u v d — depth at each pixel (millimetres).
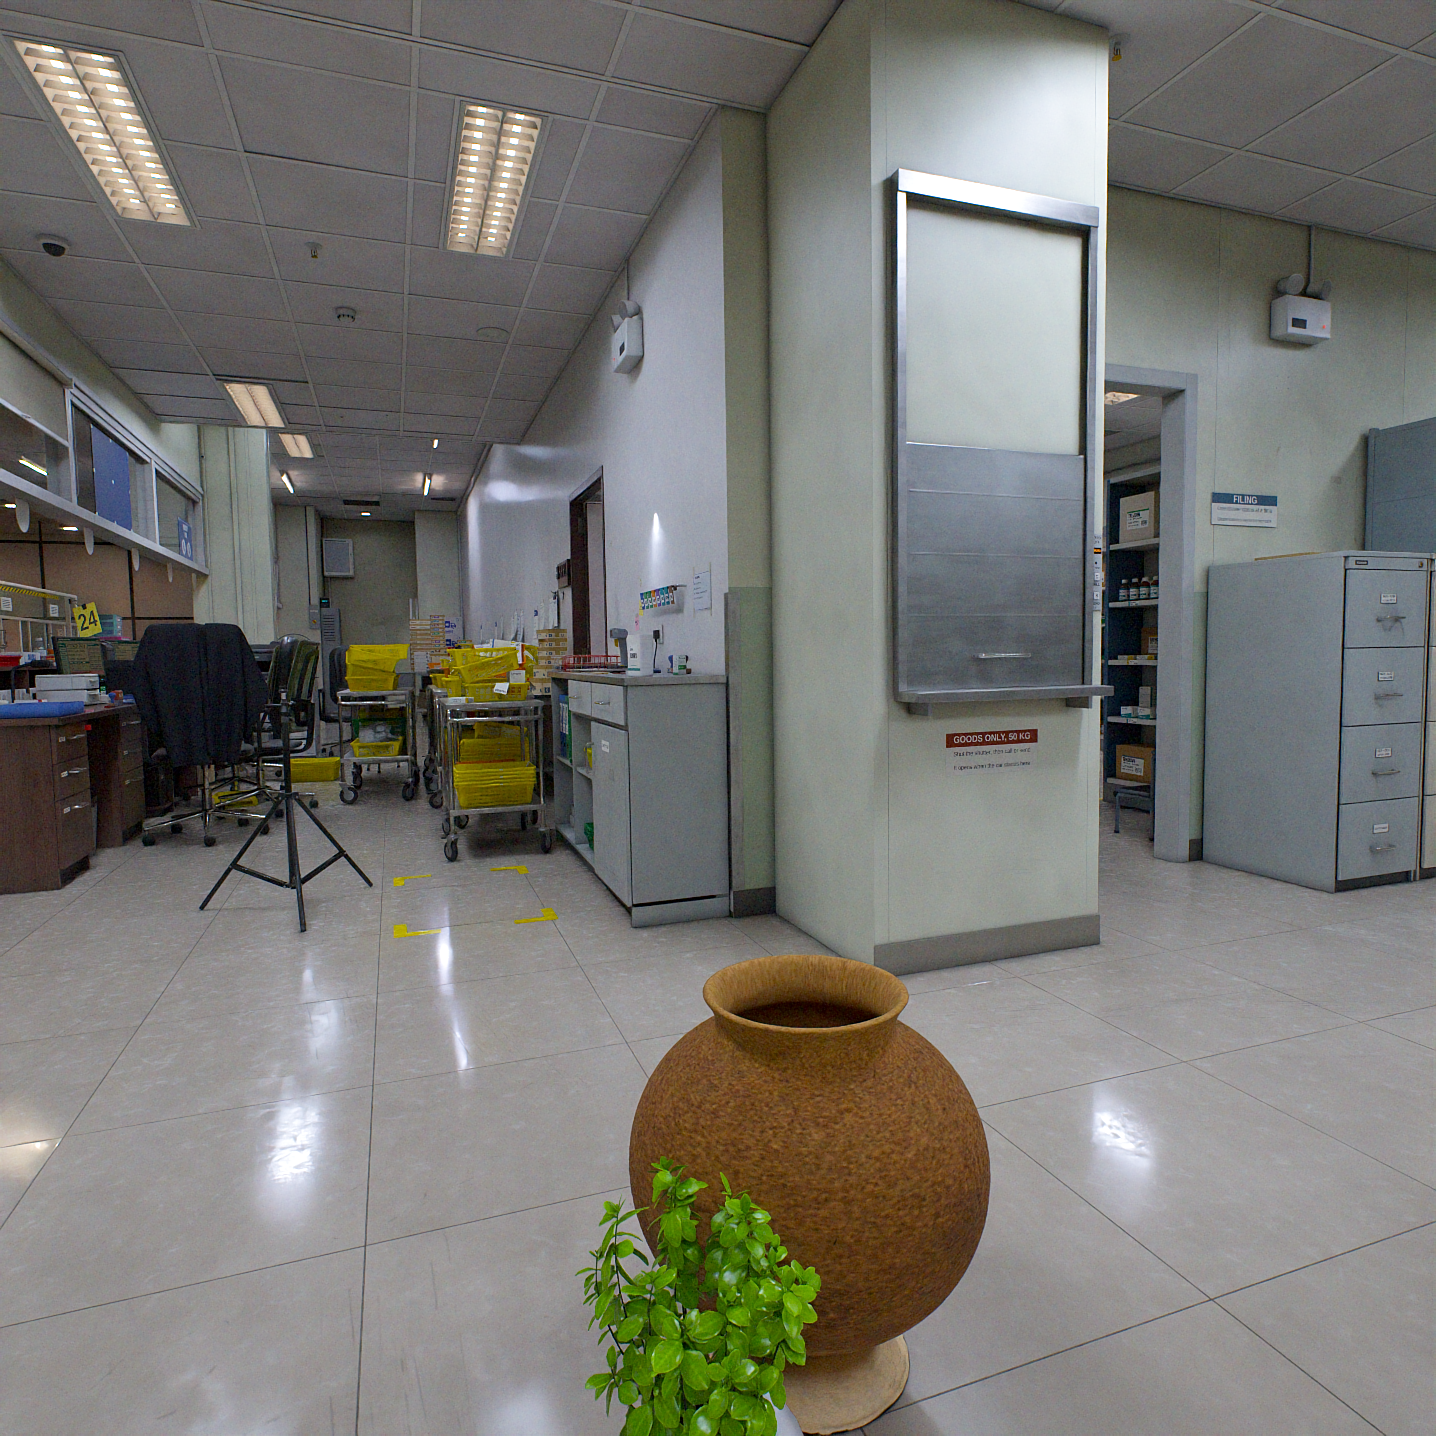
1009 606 2738
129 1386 1213
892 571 2615
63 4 2597
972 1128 1135
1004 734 2785
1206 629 4024
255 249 4165
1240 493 4046
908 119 2549
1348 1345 1249
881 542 2599
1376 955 2805
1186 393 3900
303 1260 1462
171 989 2681
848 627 2745
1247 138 3385
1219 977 2641
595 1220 1553
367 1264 1449
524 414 7081
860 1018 1383
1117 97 3118
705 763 3266
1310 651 3552
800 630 3068
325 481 12381
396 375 6054
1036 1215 1547
